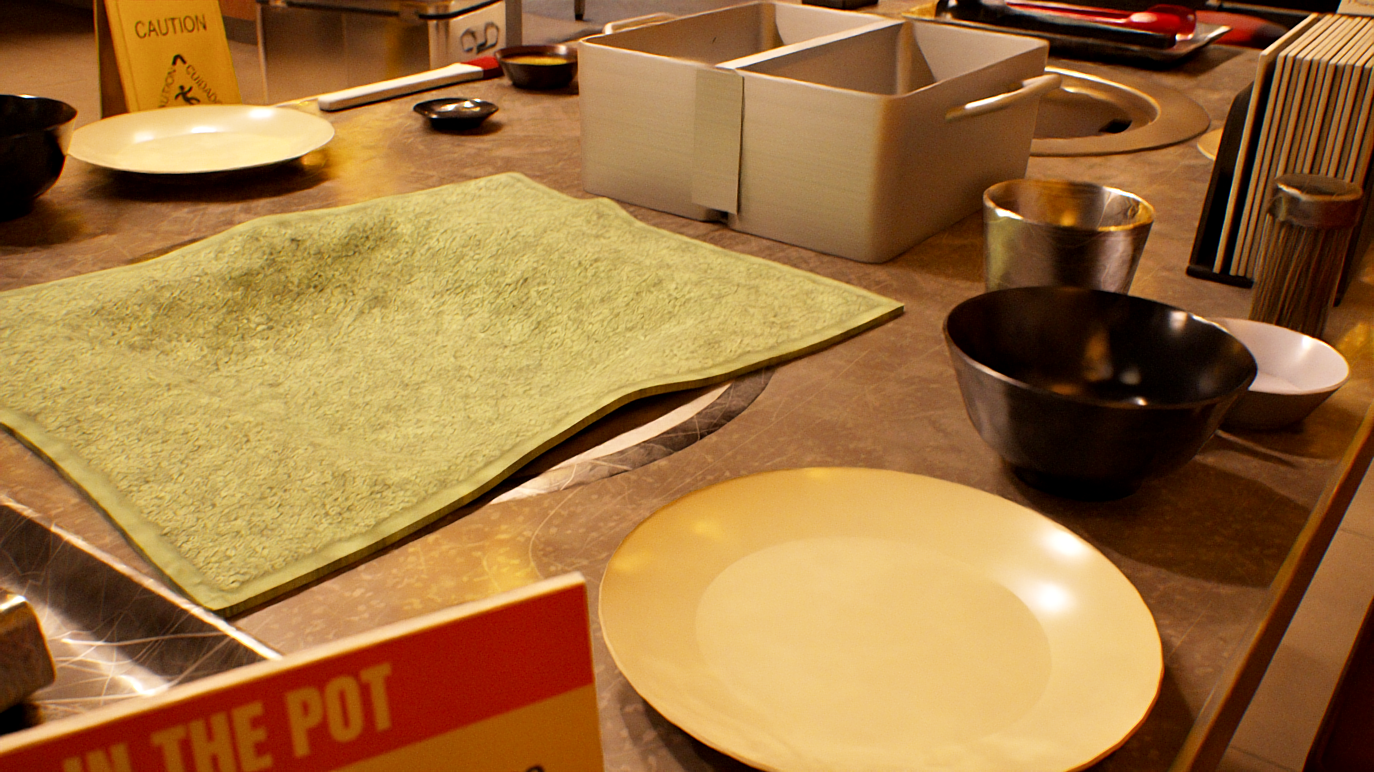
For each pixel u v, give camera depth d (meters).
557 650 0.198
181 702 0.170
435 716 0.189
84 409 0.532
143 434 0.513
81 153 0.830
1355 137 0.662
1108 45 1.259
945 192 0.775
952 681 0.387
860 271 0.723
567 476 0.504
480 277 0.731
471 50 3.557
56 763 0.164
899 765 0.347
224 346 0.654
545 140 0.951
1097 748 0.347
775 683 0.383
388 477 0.489
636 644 0.385
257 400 0.616
